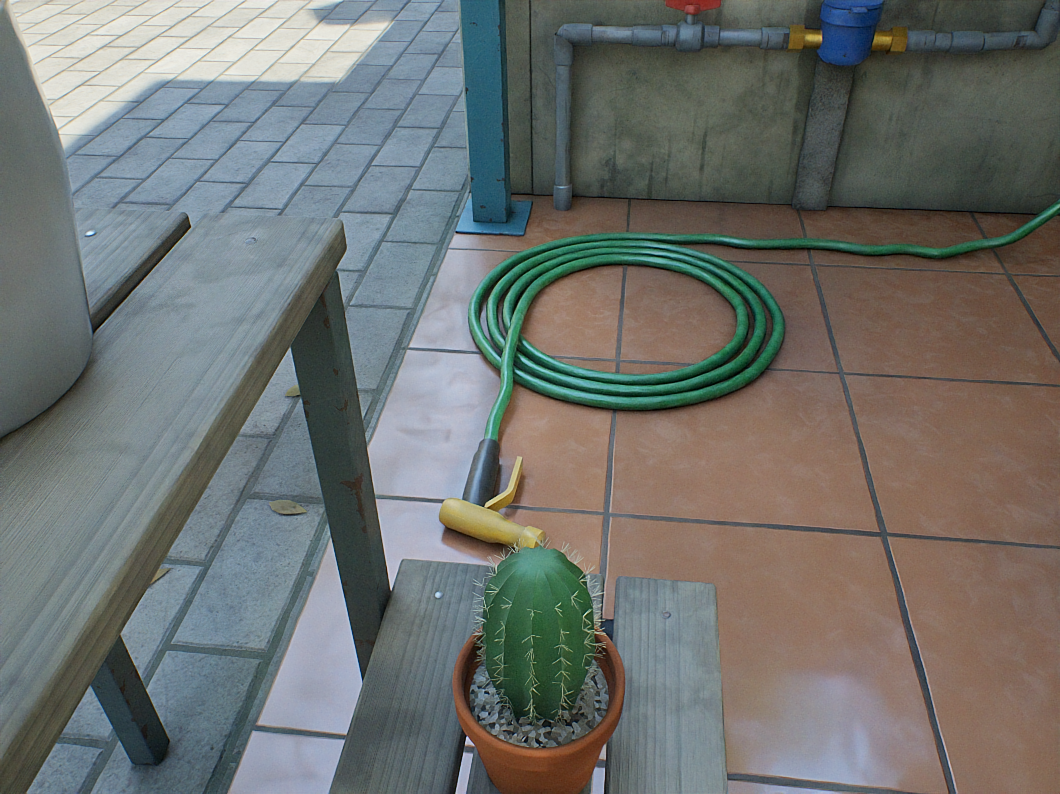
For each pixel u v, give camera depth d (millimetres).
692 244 1496
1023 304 1333
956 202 1571
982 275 1403
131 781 752
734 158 1569
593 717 456
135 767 762
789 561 937
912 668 831
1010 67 1426
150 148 1861
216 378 355
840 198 1591
